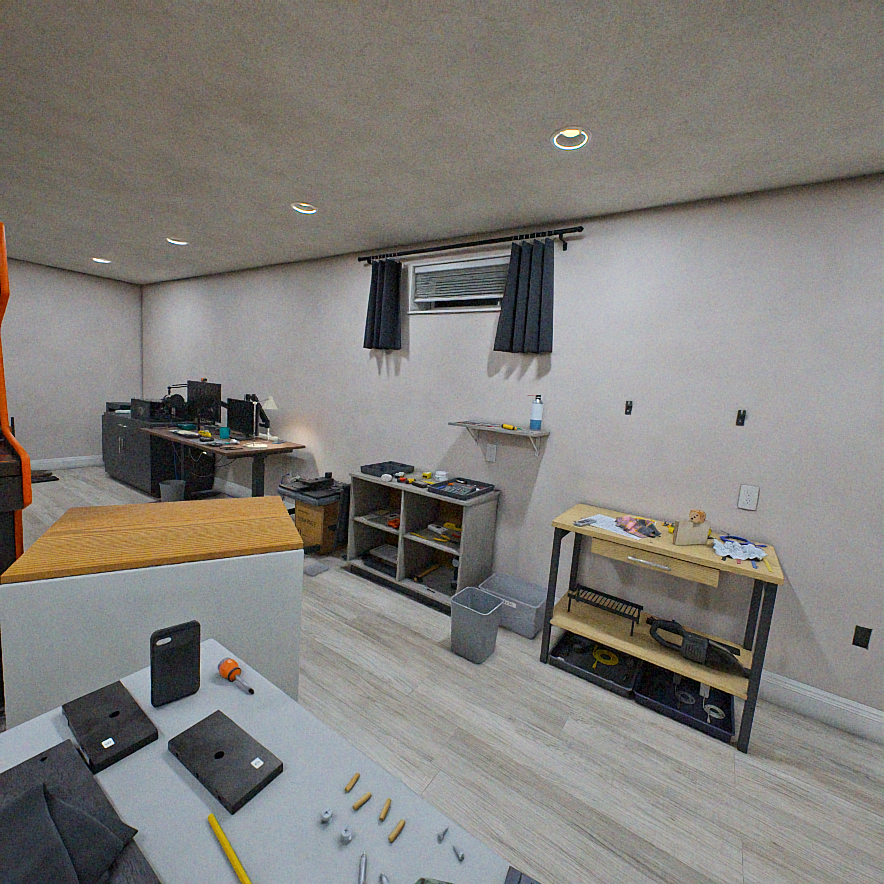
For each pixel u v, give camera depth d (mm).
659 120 1470
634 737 1708
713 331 2026
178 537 1420
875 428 1734
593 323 2334
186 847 550
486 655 2116
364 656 2075
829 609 1848
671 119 1460
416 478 2830
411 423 3096
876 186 1691
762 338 1923
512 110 1478
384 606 2547
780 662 1956
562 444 2472
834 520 1821
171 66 1392
